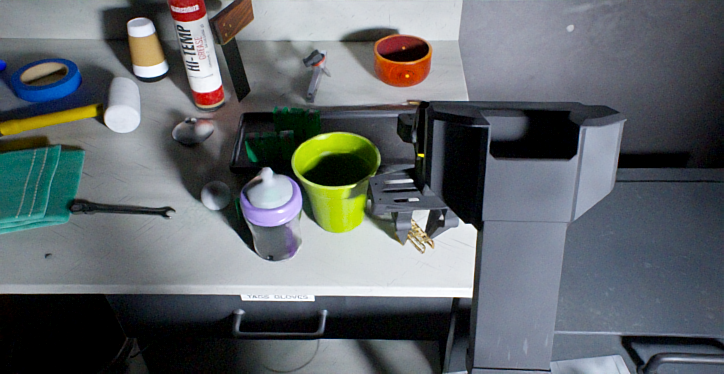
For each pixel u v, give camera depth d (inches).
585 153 11.70
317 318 33.06
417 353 56.50
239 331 31.82
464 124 10.96
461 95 42.30
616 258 42.03
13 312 57.88
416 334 33.93
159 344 57.70
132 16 47.33
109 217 33.79
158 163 37.24
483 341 12.25
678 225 44.29
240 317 32.51
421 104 21.48
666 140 55.55
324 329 31.85
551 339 12.15
